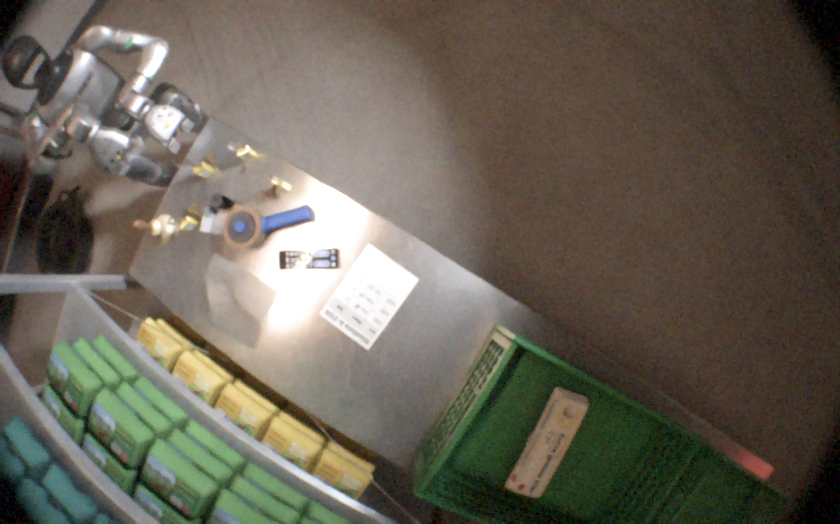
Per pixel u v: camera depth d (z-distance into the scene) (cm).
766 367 169.7
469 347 102.1
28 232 179.6
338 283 103.0
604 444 99.4
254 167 104.3
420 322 102.4
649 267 173.0
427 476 79.7
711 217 173.1
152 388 76.0
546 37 177.0
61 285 78.1
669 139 174.6
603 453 99.1
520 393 100.3
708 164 173.8
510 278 174.1
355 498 97.5
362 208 103.5
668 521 78.8
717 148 174.0
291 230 103.6
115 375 69.6
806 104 173.5
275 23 179.5
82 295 81.3
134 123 100.6
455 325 102.3
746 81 174.7
